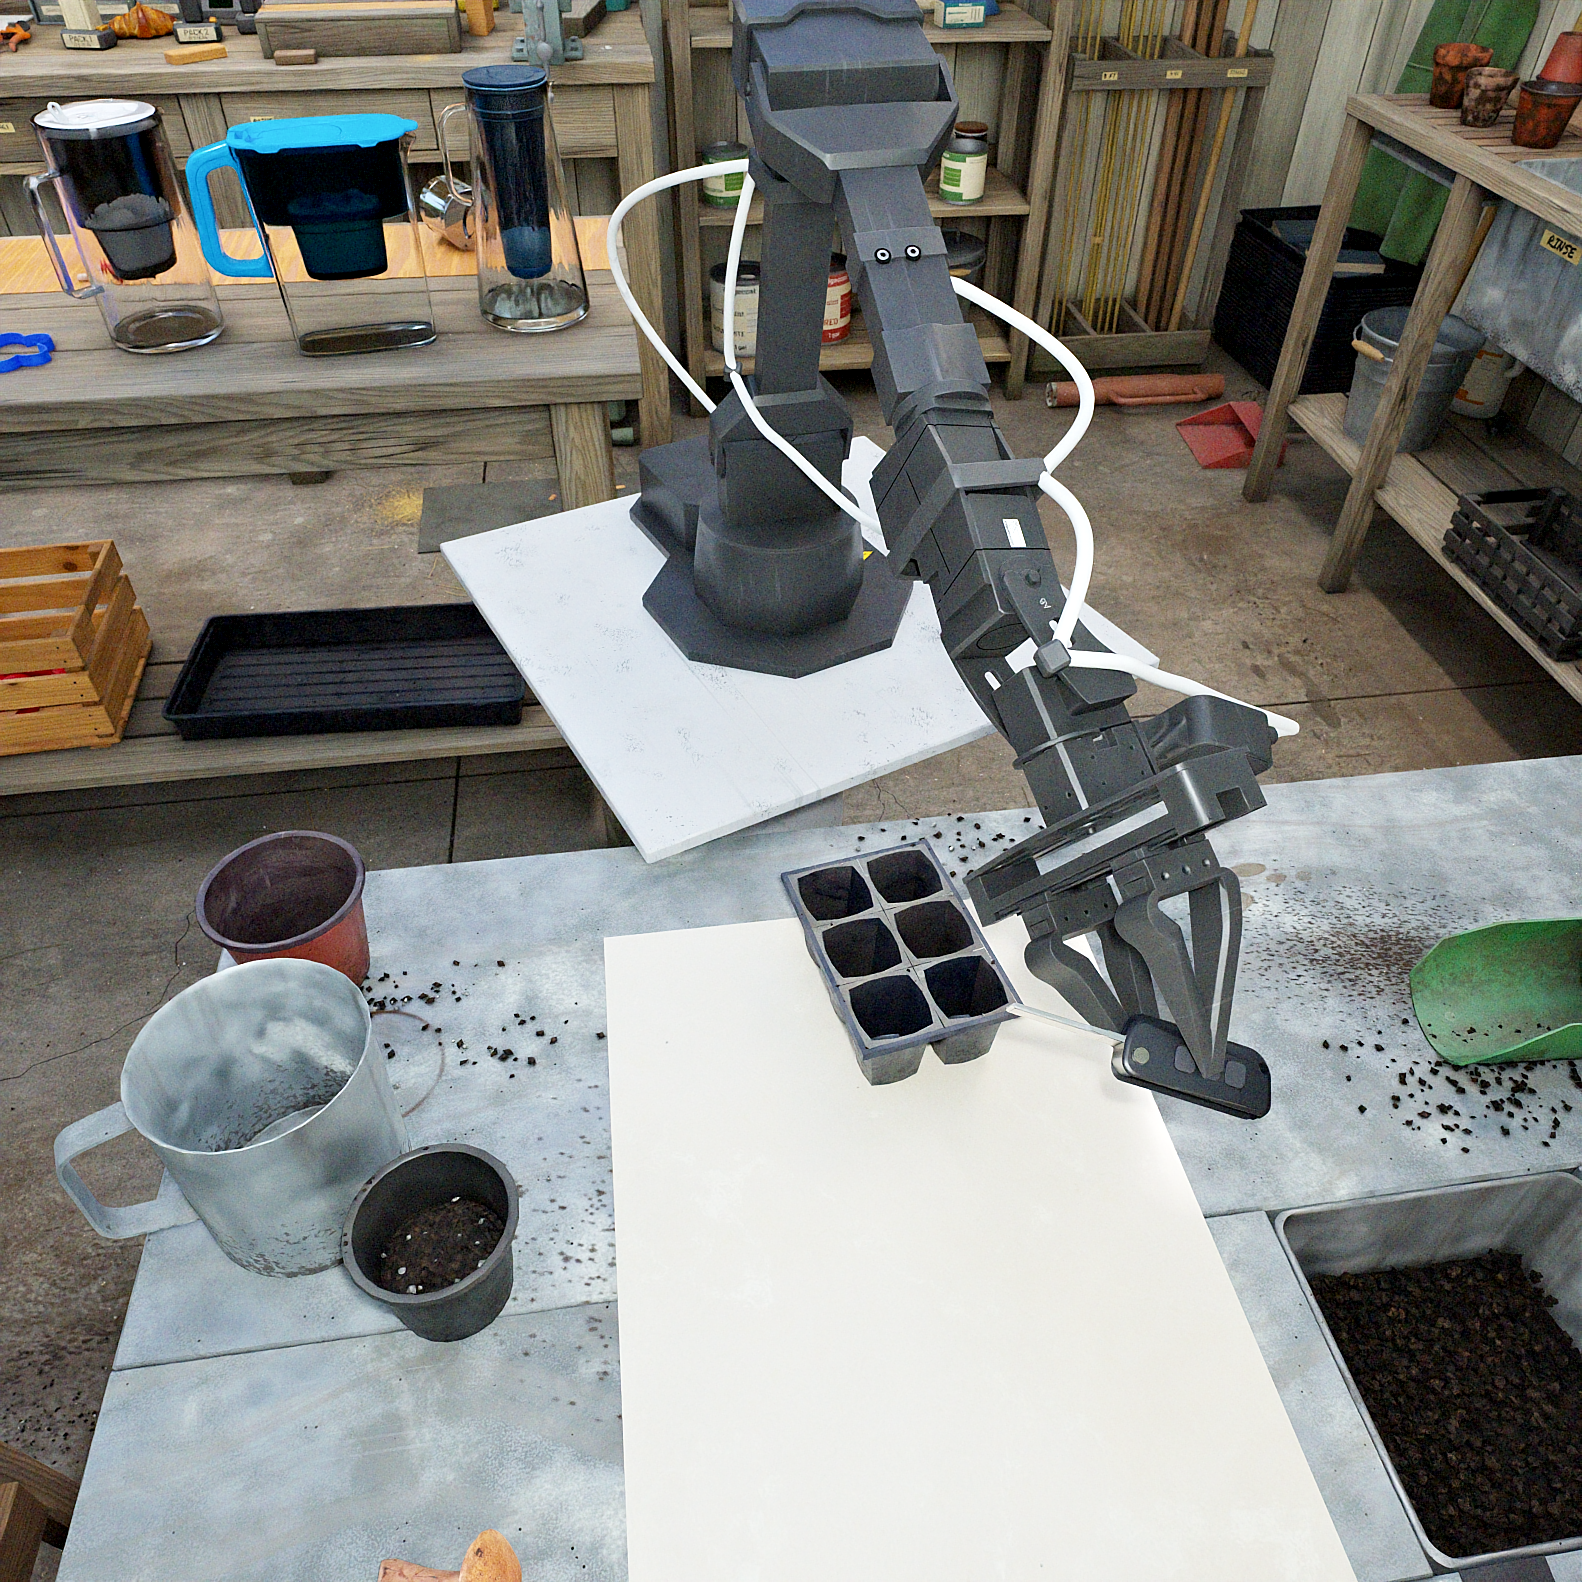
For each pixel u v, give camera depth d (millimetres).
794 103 615
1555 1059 677
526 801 2118
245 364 1435
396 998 722
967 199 2986
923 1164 643
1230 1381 562
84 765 1842
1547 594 2166
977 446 555
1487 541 2160
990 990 684
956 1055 681
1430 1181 641
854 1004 673
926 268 585
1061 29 2751
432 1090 675
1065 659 499
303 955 671
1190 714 552
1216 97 3204
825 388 863
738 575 913
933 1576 503
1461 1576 502
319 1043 631
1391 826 842
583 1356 569
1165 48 3108
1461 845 829
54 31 2582
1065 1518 519
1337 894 794
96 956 1850
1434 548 2304
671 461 1052
